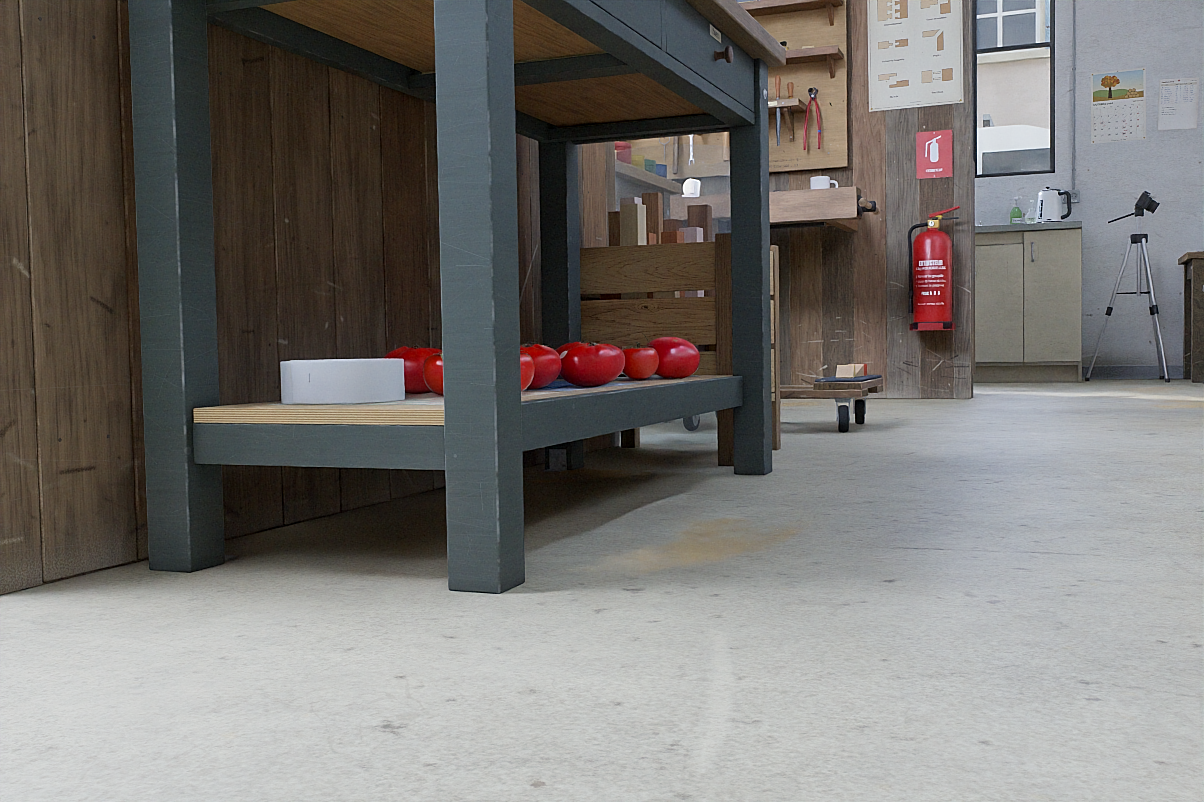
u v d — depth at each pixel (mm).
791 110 5267
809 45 5281
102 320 1465
